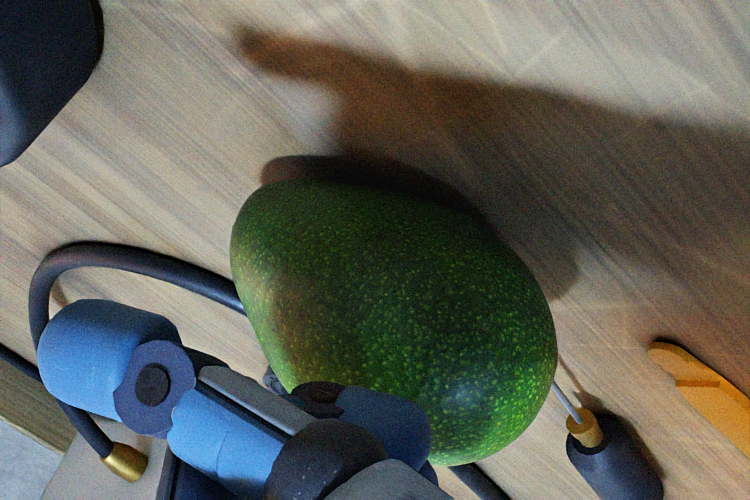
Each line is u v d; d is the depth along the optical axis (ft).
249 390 0.517
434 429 0.740
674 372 0.930
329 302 0.745
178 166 0.989
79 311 0.558
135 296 1.373
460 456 0.763
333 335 0.739
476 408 0.736
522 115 0.709
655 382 0.977
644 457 1.110
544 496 1.405
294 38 0.738
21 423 1.996
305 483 0.483
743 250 0.742
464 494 1.551
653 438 1.091
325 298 0.747
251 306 0.816
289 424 0.503
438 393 0.727
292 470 0.487
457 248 0.758
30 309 1.425
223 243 1.104
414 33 0.680
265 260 0.801
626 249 0.801
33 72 0.758
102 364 0.538
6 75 0.734
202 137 0.920
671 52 0.604
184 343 1.465
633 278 0.833
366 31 0.699
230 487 0.512
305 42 0.737
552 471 1.306
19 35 0.729
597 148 0.707
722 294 0.802
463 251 0.757
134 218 1.144
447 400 0.729
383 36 0.696
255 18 0.736
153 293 1.334
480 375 0.730
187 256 1.177
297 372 0.768
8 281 1.549
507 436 0.766
